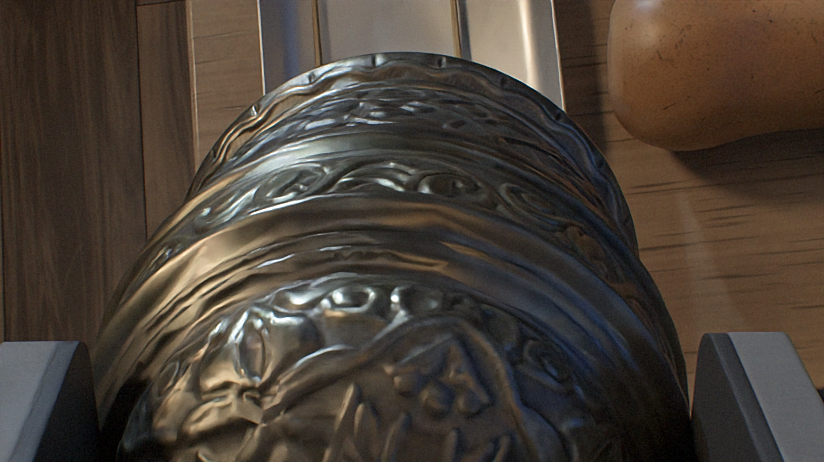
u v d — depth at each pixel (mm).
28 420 111
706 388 123
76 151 1470
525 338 121
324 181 133
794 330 458
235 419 116
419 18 493
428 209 125
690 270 466
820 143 468
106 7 1496
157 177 1453
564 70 484
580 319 126
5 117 1488
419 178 133
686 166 473
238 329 120
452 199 127
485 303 122
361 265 123
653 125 435
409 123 155
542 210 136
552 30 472
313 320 118
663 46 423
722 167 471
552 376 119
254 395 116
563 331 125
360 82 185
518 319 122
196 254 127
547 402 118
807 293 460
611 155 477
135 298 129
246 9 504
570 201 142
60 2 1504
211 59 503
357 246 124
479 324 119
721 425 118
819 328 457
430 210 125
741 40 421
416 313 118
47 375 117
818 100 428
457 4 492
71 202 1460
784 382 115
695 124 431
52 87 1487
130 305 129
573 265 126
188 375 121
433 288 121
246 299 124
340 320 118
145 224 1445
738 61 421
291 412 115
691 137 436
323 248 124
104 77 1481
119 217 1450
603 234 142
